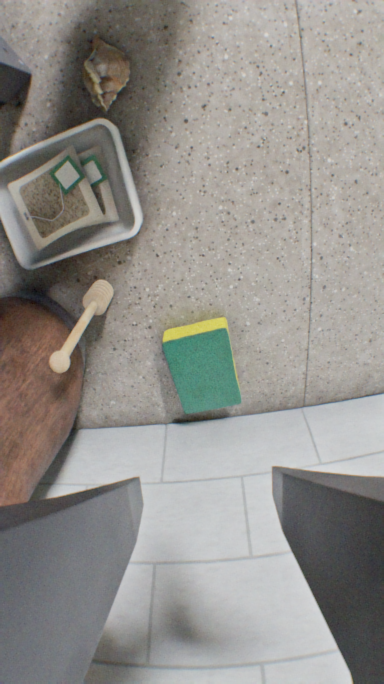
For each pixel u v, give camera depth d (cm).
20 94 19.2
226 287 27.1
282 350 30.1
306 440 29.6
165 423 34.7
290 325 28.8
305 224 24.4
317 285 26.8
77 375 24.7
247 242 25.2
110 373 31.5
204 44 18.0
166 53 18.3
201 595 19.0
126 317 28.5
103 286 26.1
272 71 18.8
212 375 28.5
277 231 24.7
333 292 27.1
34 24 16.6
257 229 24.6
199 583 19.8
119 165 21.7
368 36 16.8
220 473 28.1
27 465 17.1
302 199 23.4
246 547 21.7
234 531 23.1
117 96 19.8
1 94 17.3
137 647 16.2
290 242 25.1
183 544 22.7
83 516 5.7
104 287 25.8
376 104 19.3
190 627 17.2
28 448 17.5
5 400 17.3
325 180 22.6
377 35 16.6
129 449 31.9
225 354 27.4
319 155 21.7
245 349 30.0
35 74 18.5
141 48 18.1
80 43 17.7
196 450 30.8
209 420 34.0
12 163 20.5
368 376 31.6
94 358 30.6
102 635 16.9
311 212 23.9
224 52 18.3
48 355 21.5
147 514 25.3
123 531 7.4
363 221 24.0
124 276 26.6
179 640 16.4
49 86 19.1
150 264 26.1
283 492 7.8
